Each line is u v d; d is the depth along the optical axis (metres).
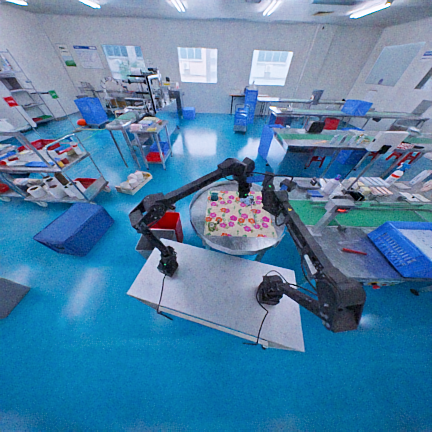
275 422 0.917
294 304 0.793
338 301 0.335
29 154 1.904
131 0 3.647
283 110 3.912
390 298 1.440
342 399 0.989
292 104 6.540
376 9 3.439
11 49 4.381
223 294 0.819
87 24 5.071
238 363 1.096
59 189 2.012
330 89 6.262
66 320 1.250
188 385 1.014
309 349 1.161
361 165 3.474
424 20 4.048
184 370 1.063
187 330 1.224
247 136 4.724
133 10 4.330
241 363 1.096
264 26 5.039
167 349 1.139
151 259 0.954
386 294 1.465
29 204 2.239
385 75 5.906
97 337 1.178
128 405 0.948
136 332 1.207
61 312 1.289
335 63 5.677
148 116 3.039
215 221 1.098
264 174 0.629
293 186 0.684
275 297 0.725
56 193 2.007
